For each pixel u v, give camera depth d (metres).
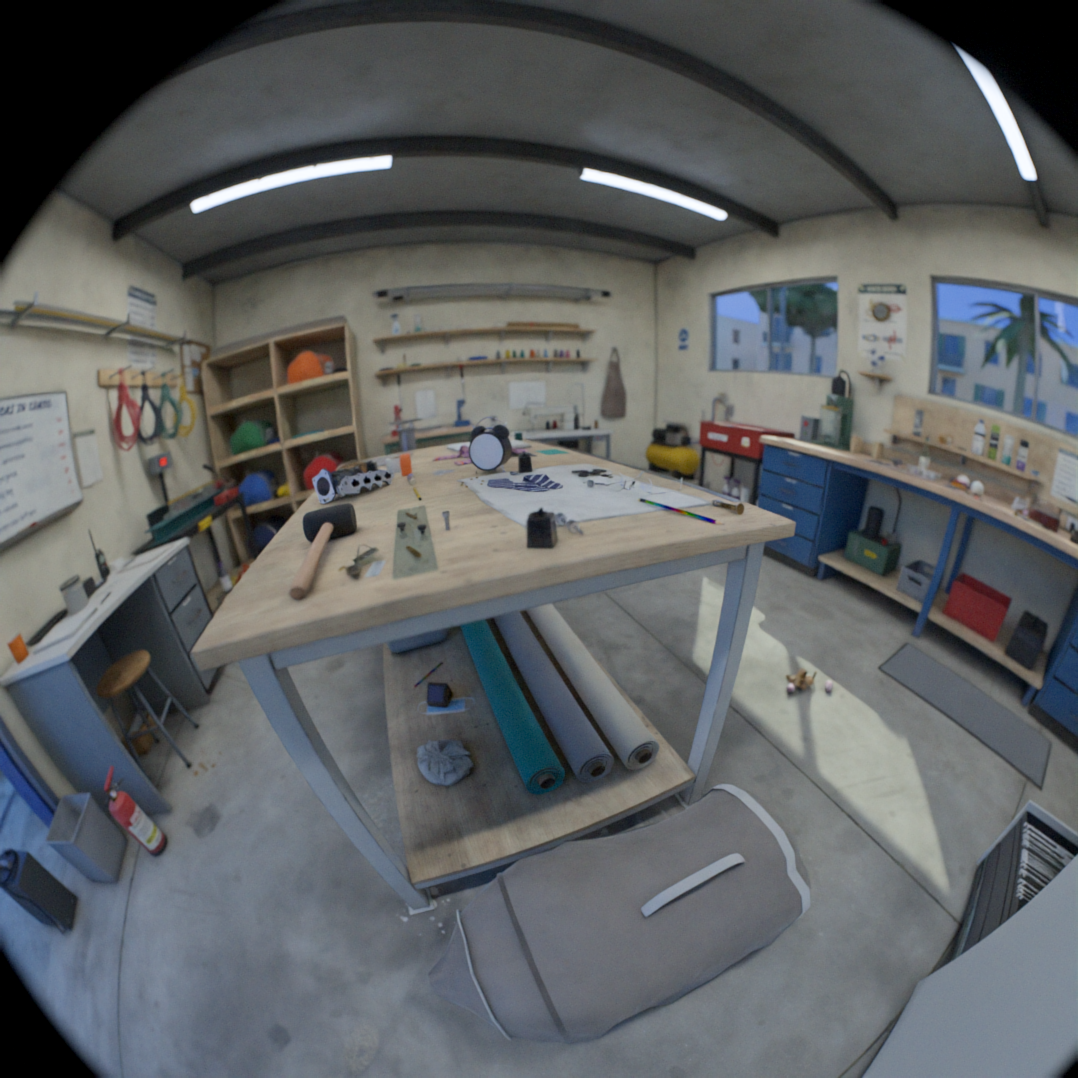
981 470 1.588
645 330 4.127
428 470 1.256
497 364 3.687
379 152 1.074
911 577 2.111
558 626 1.560
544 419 4.186
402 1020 0.545
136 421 1.147
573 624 2.097
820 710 1.456
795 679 1.585
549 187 1.975
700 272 3.213
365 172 1.318
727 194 1.880
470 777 1.063
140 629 1.127
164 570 1.197
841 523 2.484
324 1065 0.375
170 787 0.970
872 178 1.073
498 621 1.667
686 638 1.962
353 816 0.601
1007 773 0.939
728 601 0.813
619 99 0.934
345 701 1.552
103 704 0.932
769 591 2.393
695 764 1.053
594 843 0.803
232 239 1.398
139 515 1.438
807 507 2.414
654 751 1.082
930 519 2.061
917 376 1.805
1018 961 0.203
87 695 0.598
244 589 0.486
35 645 0.511
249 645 0.375
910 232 1.282
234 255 1.545
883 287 1.715
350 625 0.429
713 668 0.906
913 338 1.707
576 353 3.832
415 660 1.552
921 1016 0.336
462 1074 0.447
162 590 1.167
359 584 0.482
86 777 0.625
